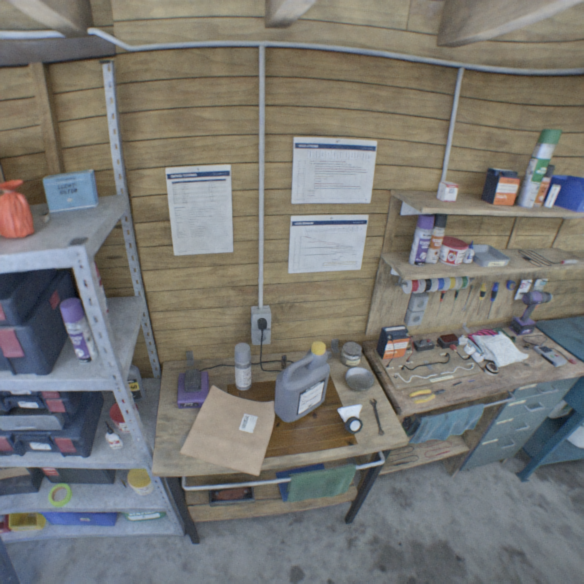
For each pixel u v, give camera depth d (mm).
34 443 1061
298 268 1301
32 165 1020
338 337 1517
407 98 1015
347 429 1109
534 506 1544
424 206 999
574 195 1069
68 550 1395
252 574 1342
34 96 911
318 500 1457
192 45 856
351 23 879
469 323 1602
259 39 885
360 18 871
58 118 958
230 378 1370
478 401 1534
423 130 1077
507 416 1403
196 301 1332
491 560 1351
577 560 1373
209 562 1388
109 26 855
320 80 967
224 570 1357
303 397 1116
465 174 1179
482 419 1495
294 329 1462
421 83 989
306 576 1329
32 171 1030
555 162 1186
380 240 1289
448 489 1658
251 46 895
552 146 965
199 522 1571
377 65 952
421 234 1134
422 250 1159
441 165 1152
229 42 862
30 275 865
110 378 872
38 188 1064
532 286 1506
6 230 719
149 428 1240
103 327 785
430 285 1242
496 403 1216
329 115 1029
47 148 962
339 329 1494
